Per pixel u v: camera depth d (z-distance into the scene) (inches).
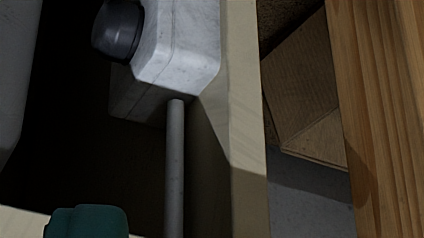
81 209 4.31
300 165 46.61
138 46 18.83
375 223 17.12
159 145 20.30
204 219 16.30
